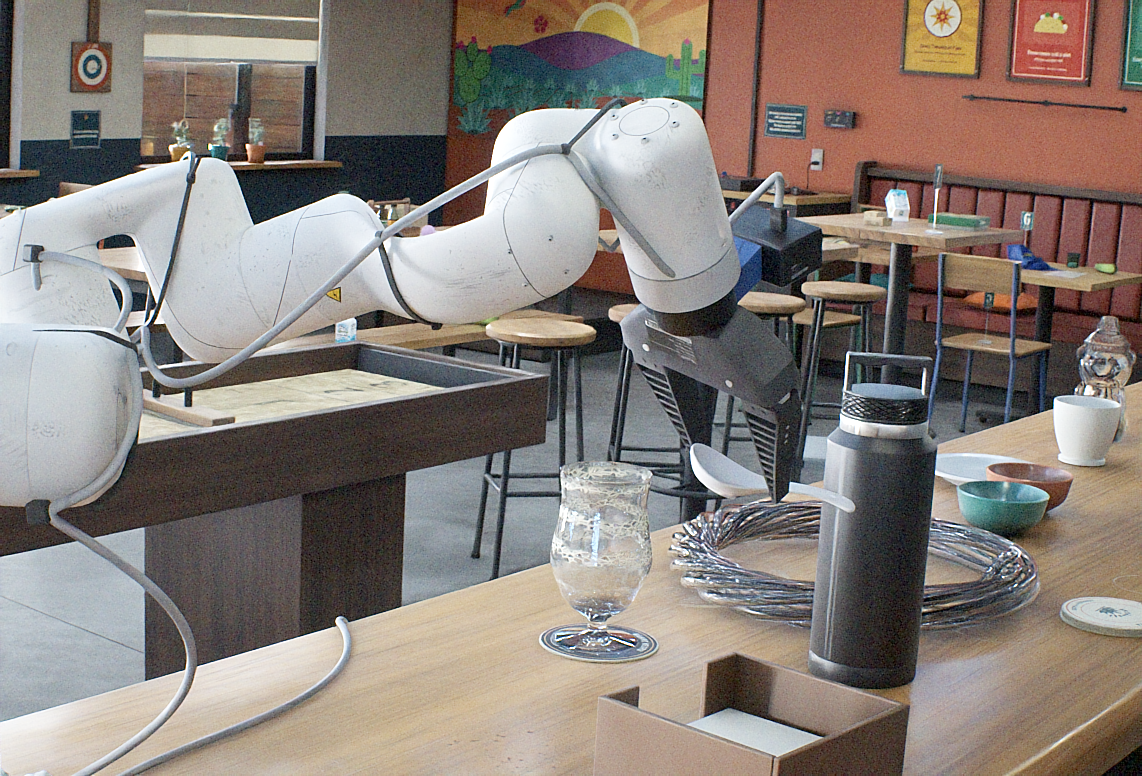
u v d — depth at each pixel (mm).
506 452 5406
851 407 1448
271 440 3591
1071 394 8604
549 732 1330
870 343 6879
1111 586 1791
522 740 1311
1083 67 8950
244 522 3876
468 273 1158
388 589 4011
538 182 1152
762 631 1599
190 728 1292
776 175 1276
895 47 9601
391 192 11270
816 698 1212
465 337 7334
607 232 5494
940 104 9476
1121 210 8865
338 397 4102
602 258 10942
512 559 5718
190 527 3990
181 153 9781
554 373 7900
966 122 9395
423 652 1495
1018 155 9234
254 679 1404
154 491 3365
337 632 1533
